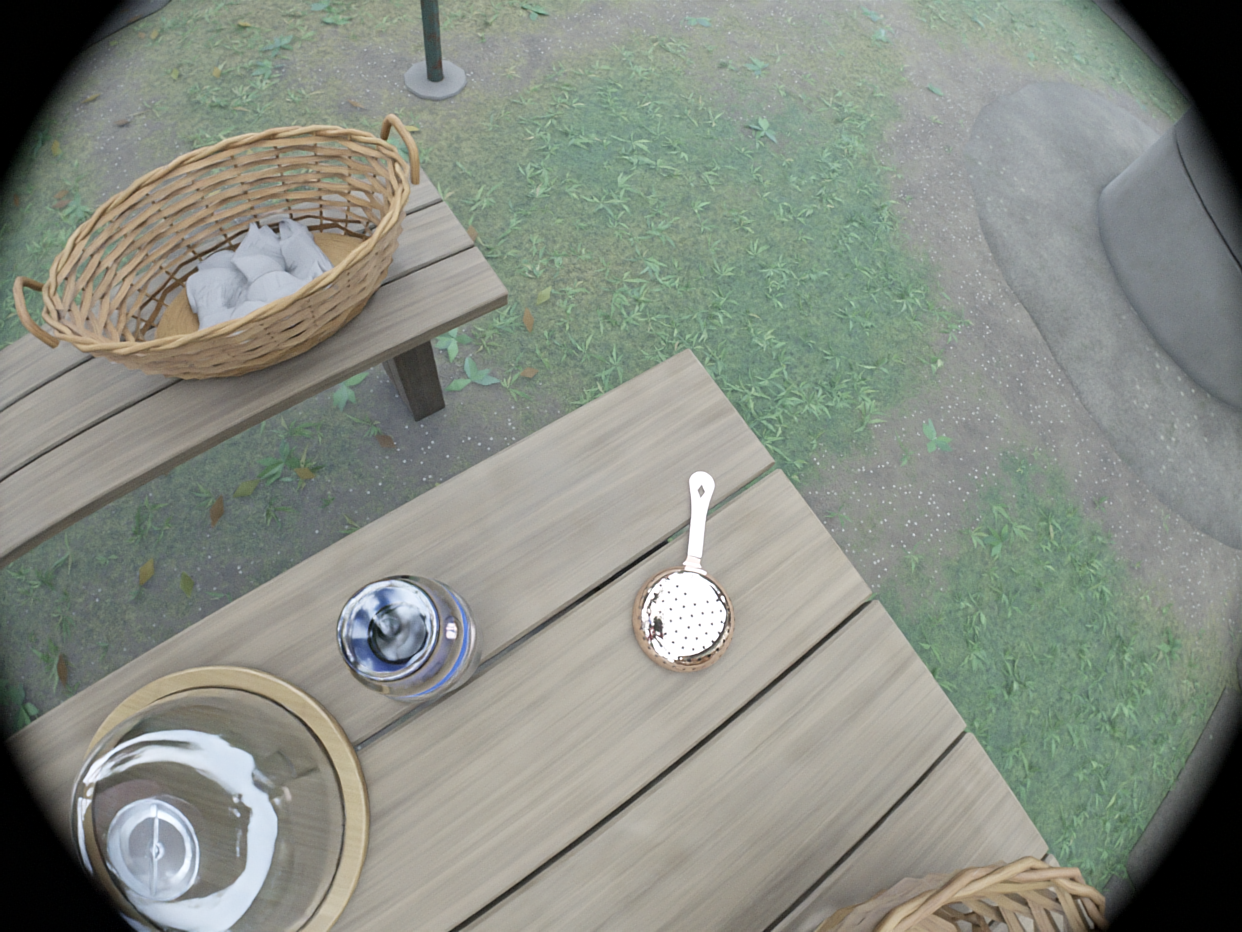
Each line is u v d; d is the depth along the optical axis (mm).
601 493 459
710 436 494
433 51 1460
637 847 379
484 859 361
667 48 1786
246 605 386
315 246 791
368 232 810
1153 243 1675
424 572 416
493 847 364
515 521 440
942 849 411
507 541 434
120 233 646
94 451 672
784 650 443
